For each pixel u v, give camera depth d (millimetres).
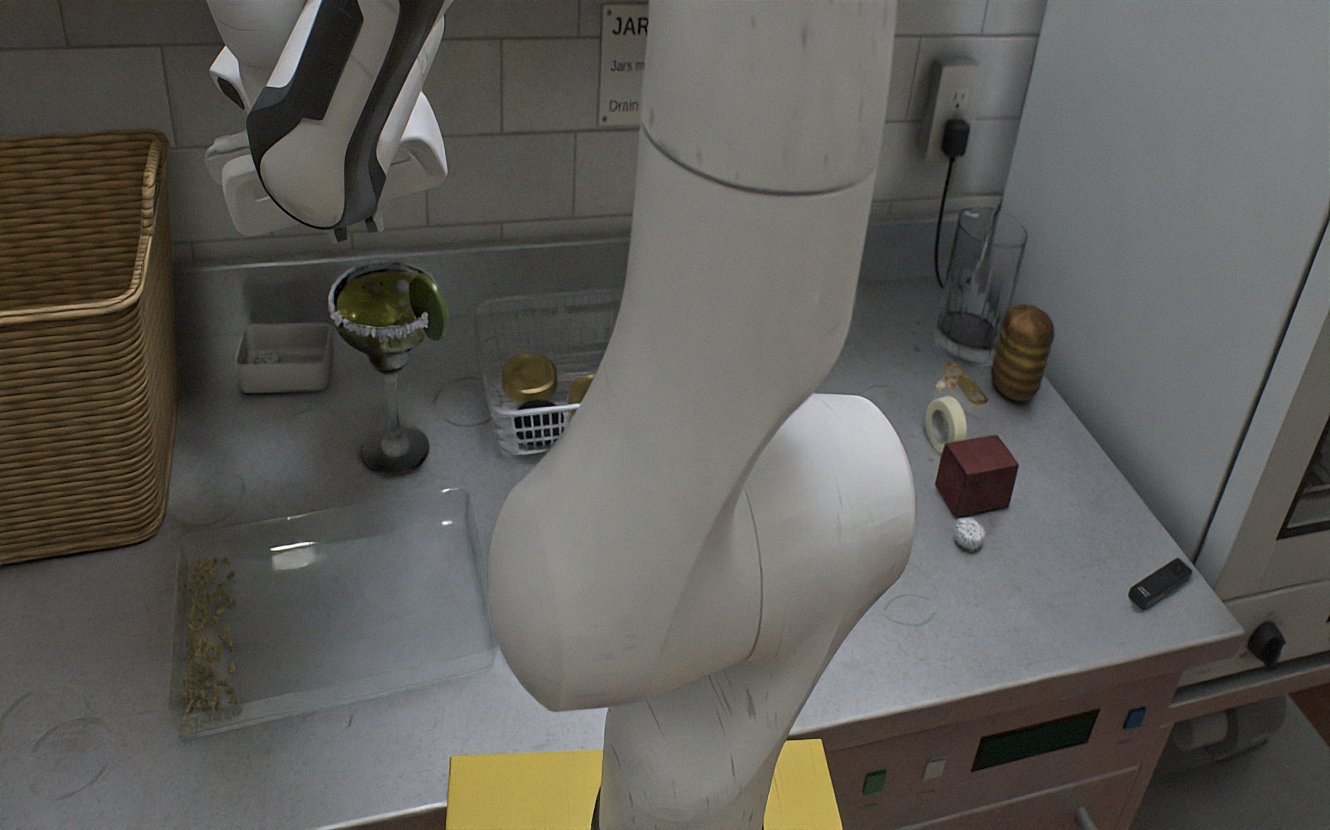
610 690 497
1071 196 1371
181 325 1275
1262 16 1050
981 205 1565
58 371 904
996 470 1166
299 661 948
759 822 625
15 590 973
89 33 1110
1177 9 1164
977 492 1173
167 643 947
